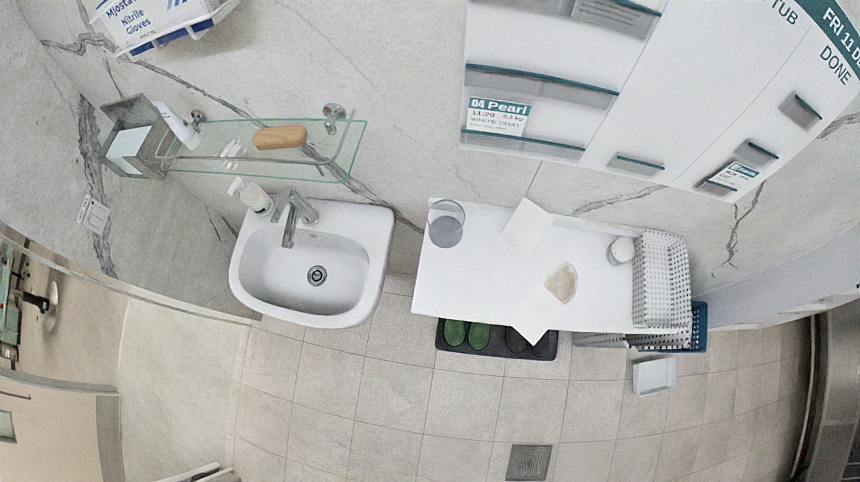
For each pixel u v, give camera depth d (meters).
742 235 0.620
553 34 0.290
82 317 1.452
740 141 0.333
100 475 0.718
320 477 1.214
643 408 1.307
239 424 1.301
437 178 0.660
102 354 1.358
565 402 1.361
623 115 0.378
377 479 1.224
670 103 0.328
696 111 0.322
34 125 0.243
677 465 1.126
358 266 0.903
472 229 0.755
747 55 0.205
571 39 0.290
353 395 1.398
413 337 1.511
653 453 1.188
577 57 0.311
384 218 0.813
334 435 1.313
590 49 0.295
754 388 1.228
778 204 0.443
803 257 0.679
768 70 0.202
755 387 1.229
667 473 1.117
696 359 1.378
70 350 1.312
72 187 0.424
